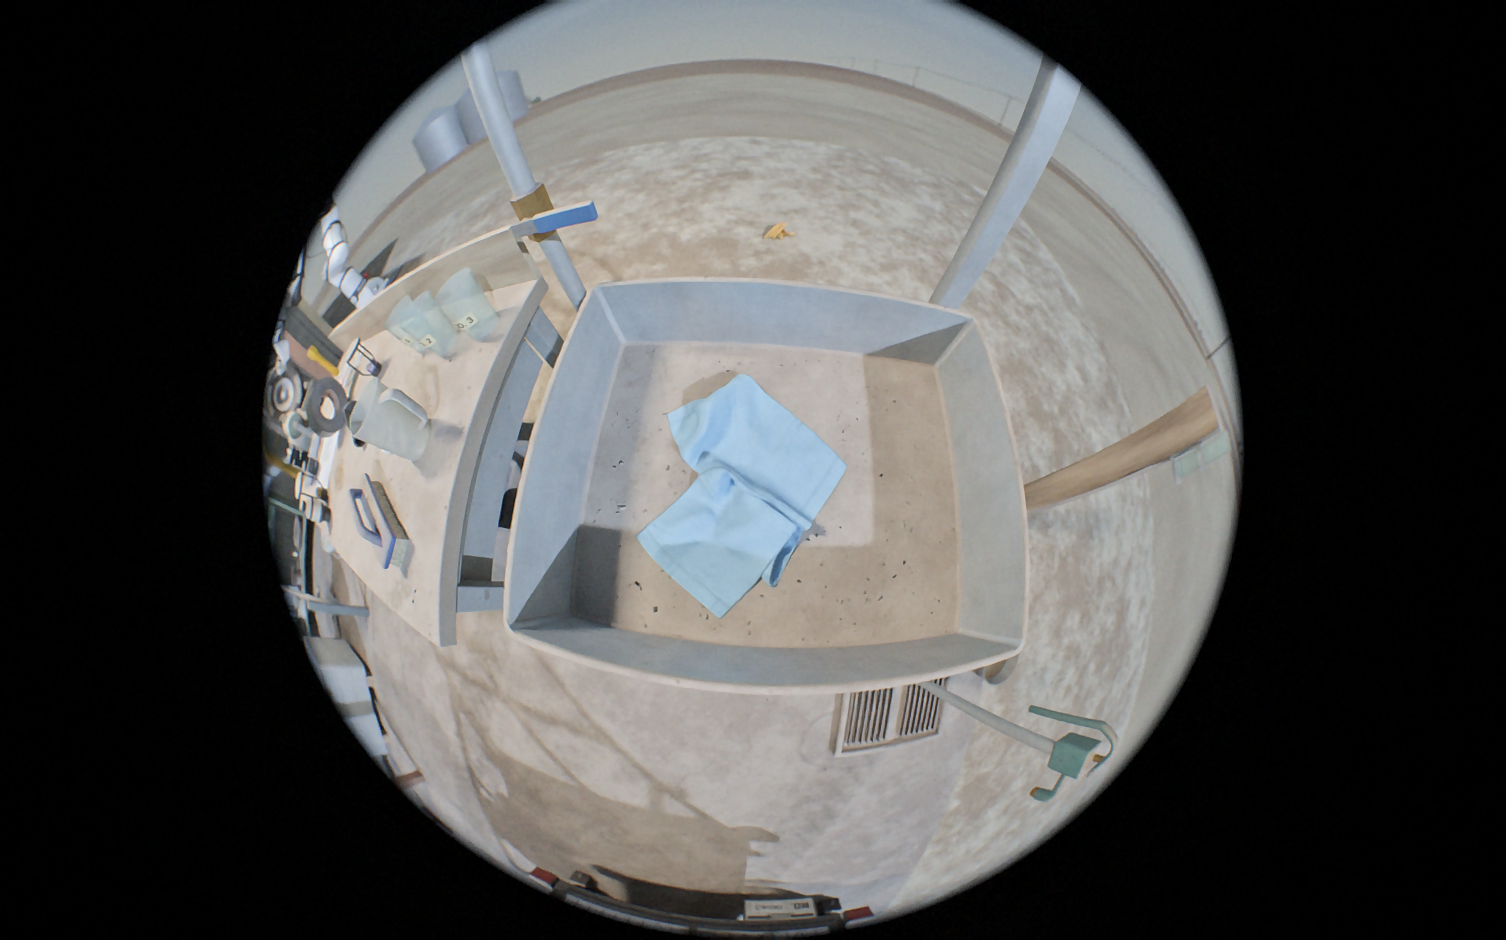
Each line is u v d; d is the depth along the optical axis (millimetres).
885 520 439
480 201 2667
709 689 237
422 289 361
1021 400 1399
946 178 2614
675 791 750
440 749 568
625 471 460
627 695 919
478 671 865
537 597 308
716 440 472
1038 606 1006
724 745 856
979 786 646
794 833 650
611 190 2159
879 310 429
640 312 467
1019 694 846
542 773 696
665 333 519
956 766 736
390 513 262
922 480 460
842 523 438
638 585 403
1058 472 620
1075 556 1076
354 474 287
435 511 281
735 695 941
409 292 353
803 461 466
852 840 601
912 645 344
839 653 341
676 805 715
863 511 444
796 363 529
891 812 665
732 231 1805
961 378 449
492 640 938
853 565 417
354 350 272
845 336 497
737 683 242
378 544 211
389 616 850
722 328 503
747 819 694
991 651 250
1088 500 1185
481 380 350
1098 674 764
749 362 529
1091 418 1388
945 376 500
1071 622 945
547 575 336
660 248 1743
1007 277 1831
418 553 258
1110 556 1047
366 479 248
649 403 500
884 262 1732
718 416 463
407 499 283
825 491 451
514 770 665
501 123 137
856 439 483
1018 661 917
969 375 425
